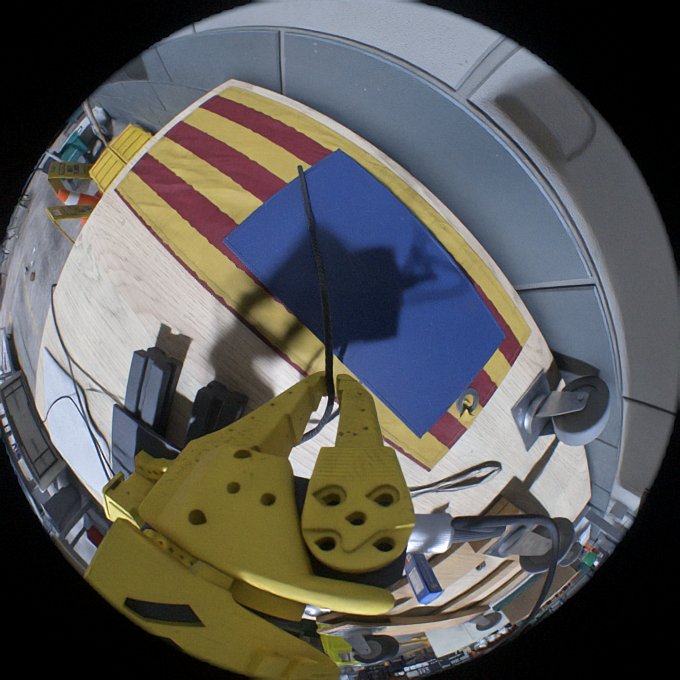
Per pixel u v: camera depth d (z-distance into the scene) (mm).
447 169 196
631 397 134
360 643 179
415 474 257
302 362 232
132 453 174
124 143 615
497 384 259
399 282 158
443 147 172
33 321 836
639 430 116
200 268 213
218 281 217
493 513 263
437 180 222
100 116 543
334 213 150
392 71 113
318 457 53
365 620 266
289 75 167
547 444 287
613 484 231
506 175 146
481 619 274
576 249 136
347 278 154
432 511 267
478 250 243
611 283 114
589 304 160
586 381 209
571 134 54
